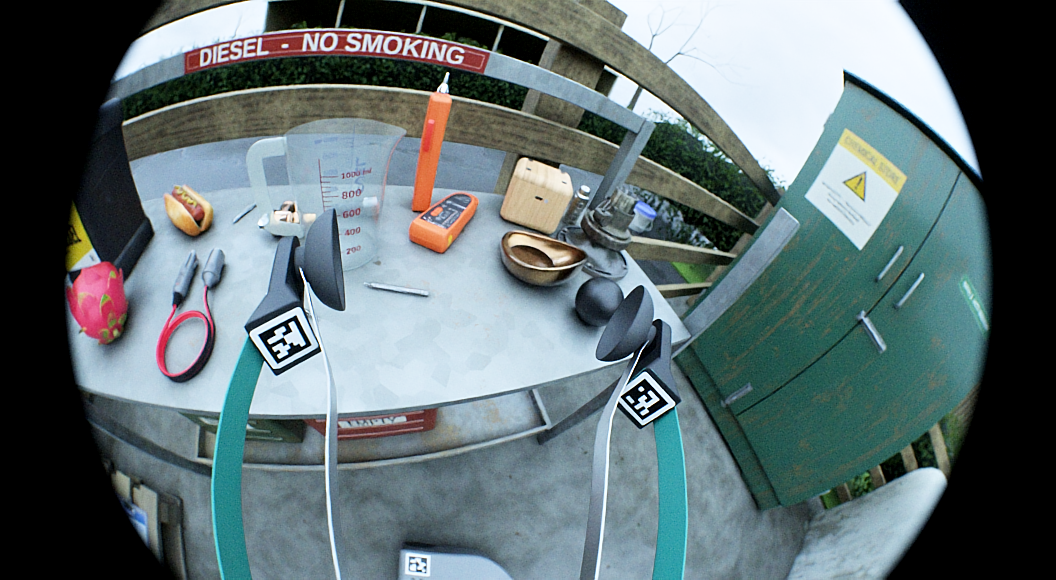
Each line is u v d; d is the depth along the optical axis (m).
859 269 0.550
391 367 0.216
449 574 0.389
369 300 0.255
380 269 0.290
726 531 0.710
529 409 0.884
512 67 0.328
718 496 0.863
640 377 0.090
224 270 0.187
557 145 0.556
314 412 0.157
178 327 0.117
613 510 0.760
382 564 0.416
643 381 0.089
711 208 0.973
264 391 0.144
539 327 0.315
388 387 0.202
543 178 0.408
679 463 0.068
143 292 0.095
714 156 2.387
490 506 0.678
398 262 0.309
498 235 0.425
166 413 0.284
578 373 0.286
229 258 0.199
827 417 0.615
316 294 0.075
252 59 0.147
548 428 0.863
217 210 0.228
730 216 1.093
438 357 0.242
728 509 0.807
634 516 0.751
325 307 0.227
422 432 0.700
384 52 0.244
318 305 0.224
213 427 0.309
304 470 0.450
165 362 0.089
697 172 2.555
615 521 0.725
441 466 0.727
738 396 1.066
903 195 0.308
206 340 0.126
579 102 0.407
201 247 0.182
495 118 0.463
